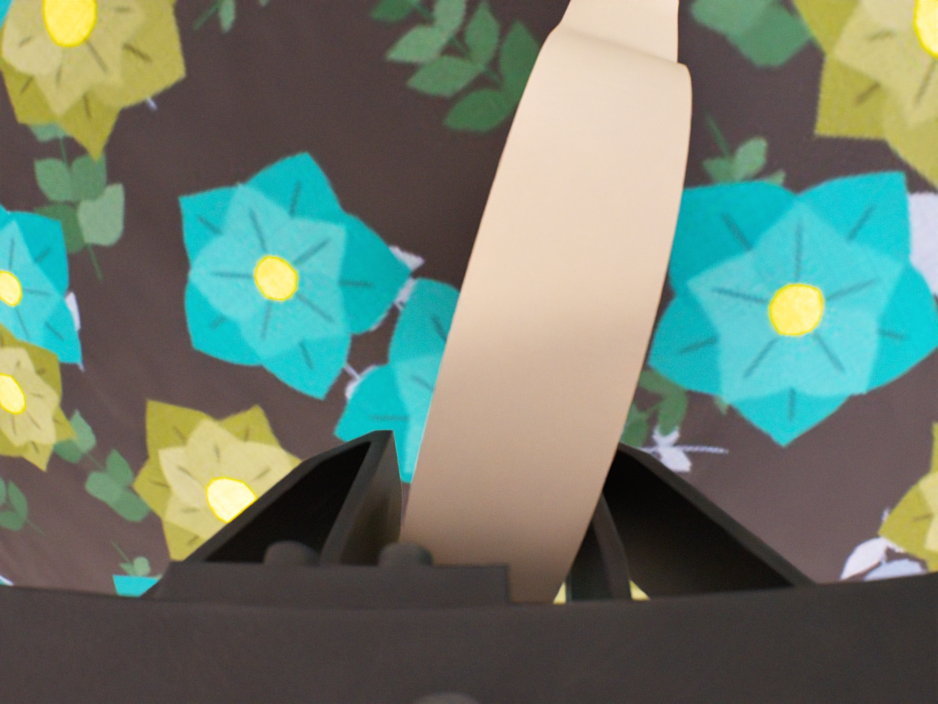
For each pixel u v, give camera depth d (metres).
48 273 0.186
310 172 0.162
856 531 0.175
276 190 0.165
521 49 0.144
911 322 0.151
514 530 0.074
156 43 0.155
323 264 0.171
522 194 0.071
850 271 0.150
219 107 0.159
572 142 0.073
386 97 0.152
